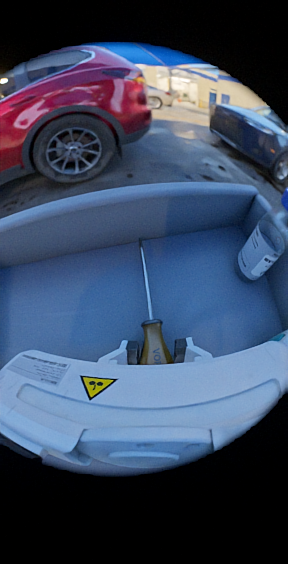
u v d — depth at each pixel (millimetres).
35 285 196
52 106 843
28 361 92
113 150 1333
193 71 5281
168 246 211
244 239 208
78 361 100
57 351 153
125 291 185
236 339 139
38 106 806
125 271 198
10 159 1149
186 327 157
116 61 611
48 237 185
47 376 80
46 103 806
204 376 68
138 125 1203
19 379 72
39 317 174
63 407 58
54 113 899
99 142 1245
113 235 202
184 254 203
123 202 165
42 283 197
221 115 1597
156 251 208
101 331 164
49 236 184
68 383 76
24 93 661
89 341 159
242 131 1421
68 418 50
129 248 213
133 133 1258
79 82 715
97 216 174
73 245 204
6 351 150
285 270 130
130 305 176
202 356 96
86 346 156
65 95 791
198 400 52
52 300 184
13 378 71
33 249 195
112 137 1218
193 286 180
